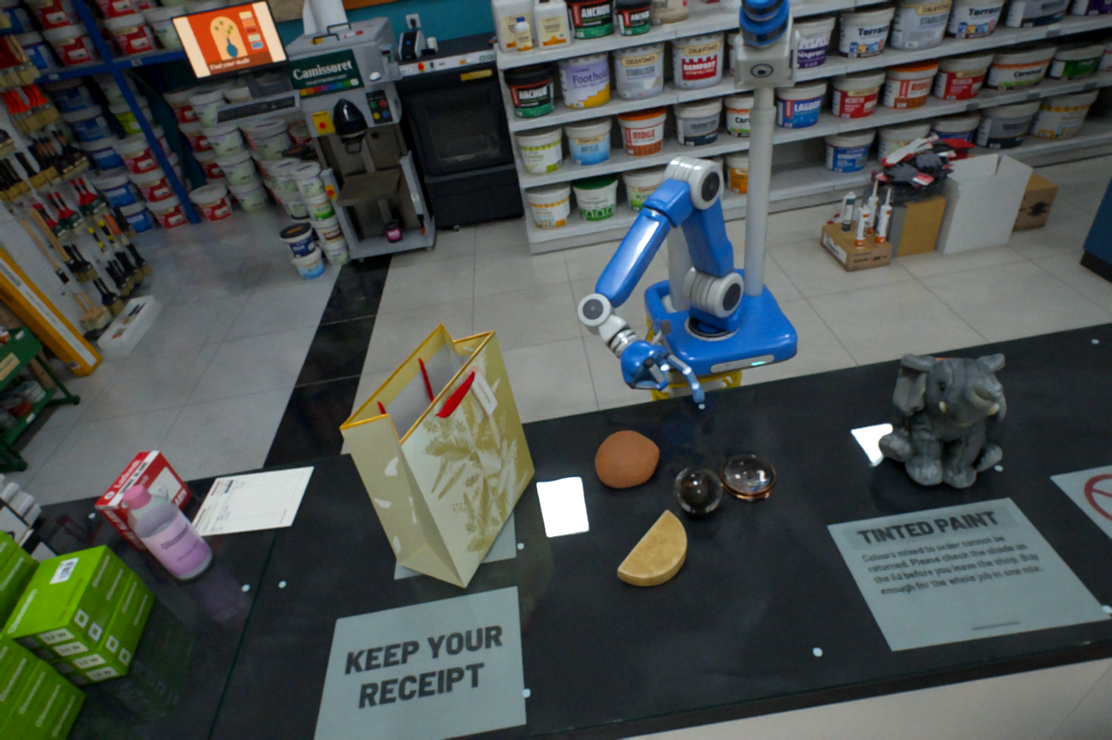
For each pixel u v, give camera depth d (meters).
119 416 3.314
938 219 3.336
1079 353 1.235
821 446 1.140
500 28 3.482
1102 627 0.825
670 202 1.229
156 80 5.332
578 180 4.003
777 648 0.864
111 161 5.411
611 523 1.071
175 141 5.694
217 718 0.898
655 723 0.817
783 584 0.937
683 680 0.848
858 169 4.062
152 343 3.895
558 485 1.156
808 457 1.124
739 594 0.935
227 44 3.432
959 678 0.823
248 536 1.166
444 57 3.848
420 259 4.296
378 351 3.454
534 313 3.535
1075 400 1.141
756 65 1.254
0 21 3.499
